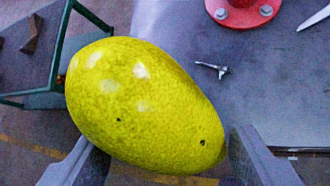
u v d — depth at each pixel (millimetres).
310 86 225
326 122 209
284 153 637
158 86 76
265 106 242
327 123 208
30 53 1113
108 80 72
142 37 336
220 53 279
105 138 77
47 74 1002
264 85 248
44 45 1078
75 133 1653
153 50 83
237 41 274
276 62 248
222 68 265
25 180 1805
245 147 88
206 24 297
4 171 1992
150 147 79
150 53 80
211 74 278
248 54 264
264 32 262
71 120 1702
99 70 73
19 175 1860
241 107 253
